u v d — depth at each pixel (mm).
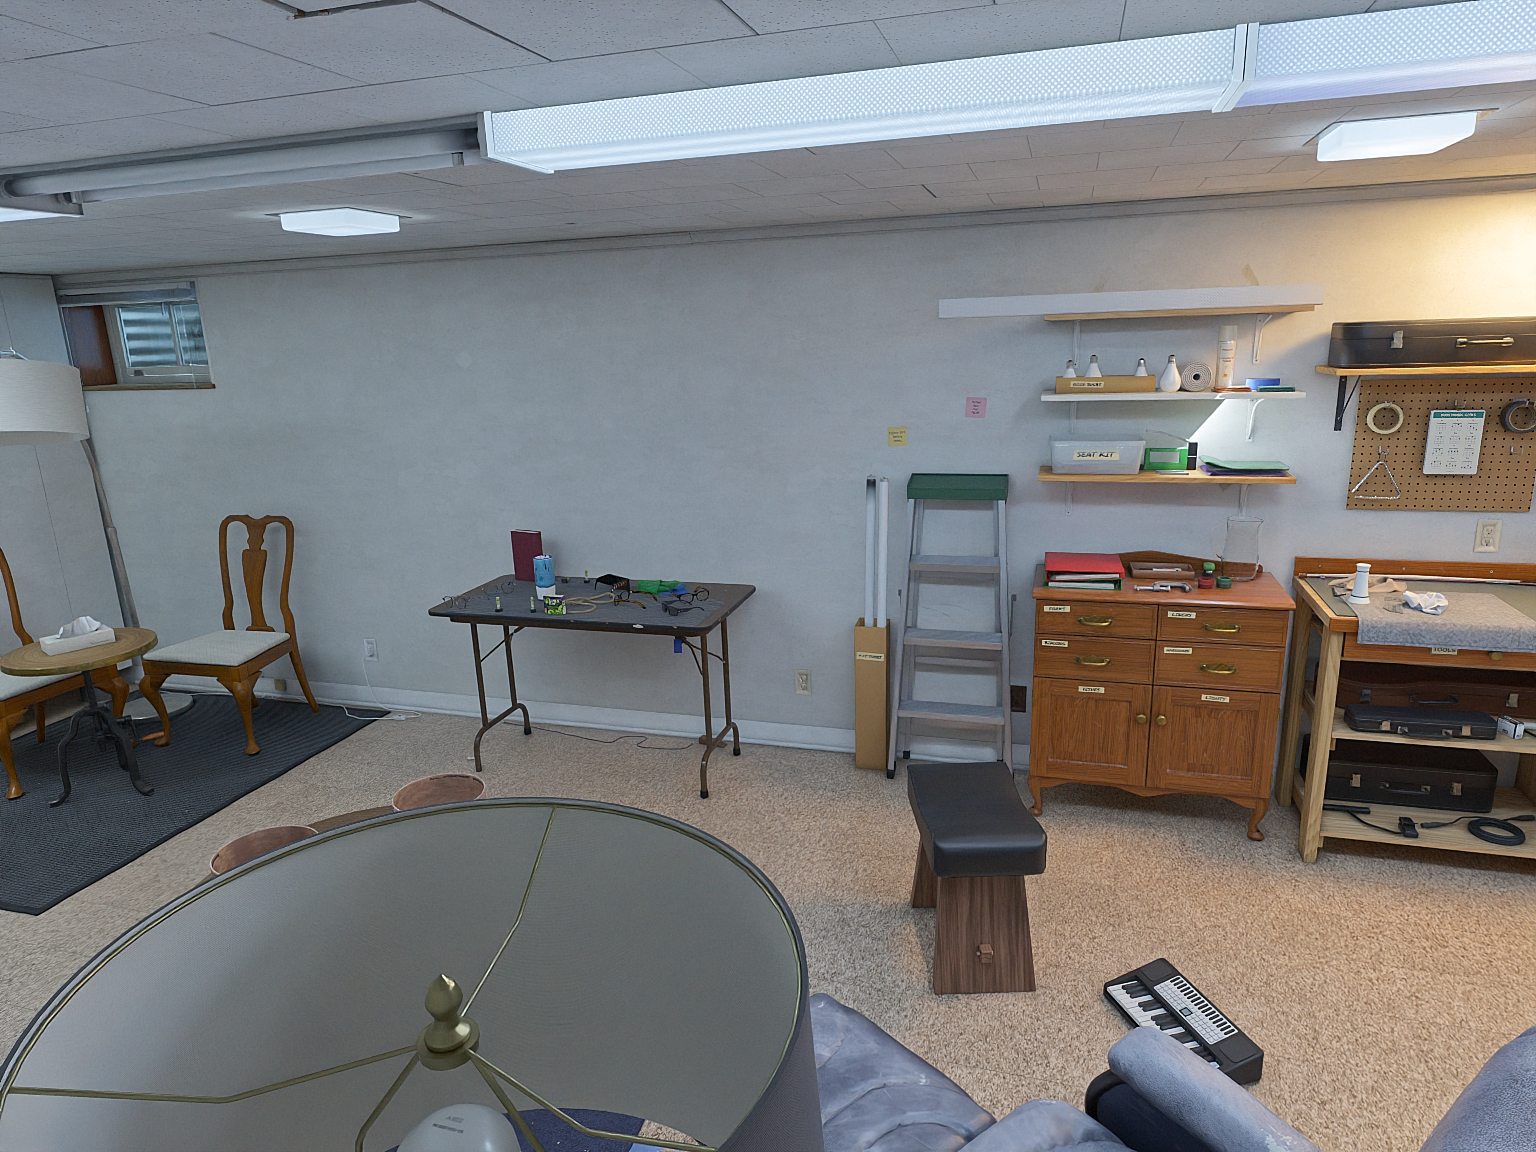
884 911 3038
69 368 3700
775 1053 592
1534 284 3080
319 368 4519
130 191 2149
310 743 4465
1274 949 2791
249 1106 604
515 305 4144
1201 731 3313
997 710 3792
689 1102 694
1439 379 3200
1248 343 3359
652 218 3341
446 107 1659
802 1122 431
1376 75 1365
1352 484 3353
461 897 658
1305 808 3225
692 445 4064
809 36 1329
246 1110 603
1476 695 3179
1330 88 1434
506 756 4266
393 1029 670
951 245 3566
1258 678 3213
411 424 4446
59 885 3343
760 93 1555
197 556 5032
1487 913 2921
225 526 4713
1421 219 3125
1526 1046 988
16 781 4027
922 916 3005
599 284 4008
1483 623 2870
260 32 1221
